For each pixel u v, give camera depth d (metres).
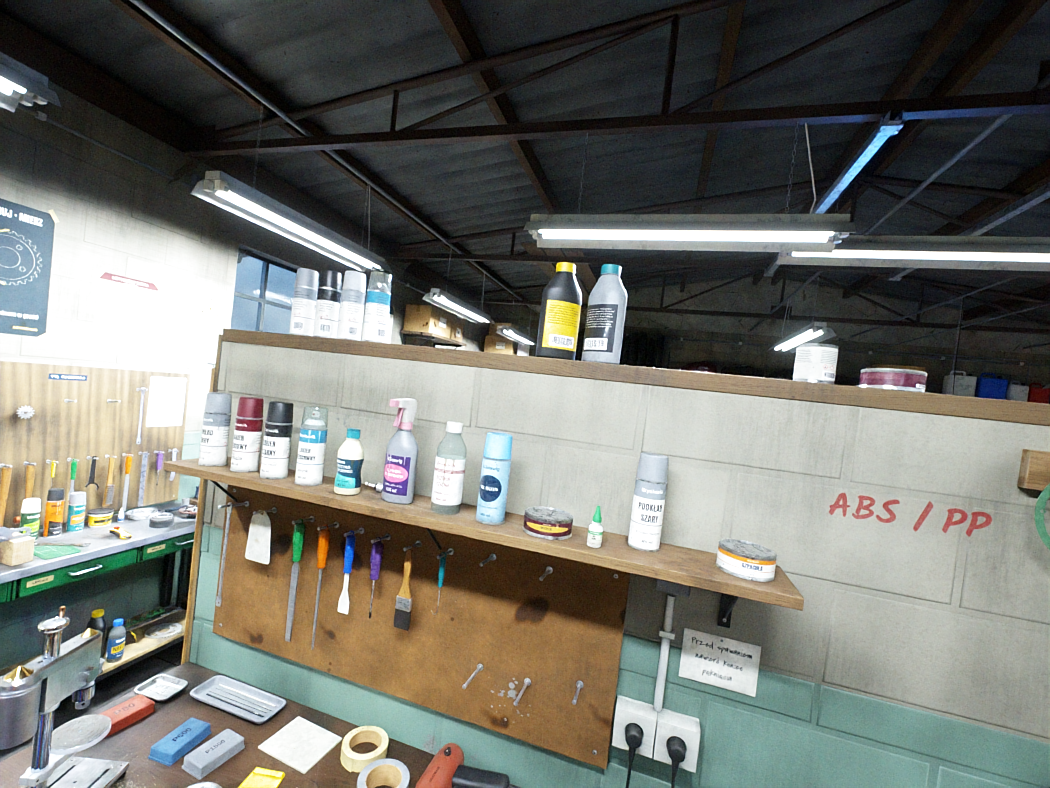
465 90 2.671
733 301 6.723
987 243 2.010
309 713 1.249
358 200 3.921
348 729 1.209
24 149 2.097
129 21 2.105
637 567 0.861
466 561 1.128
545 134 2.121
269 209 2.192
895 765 0.883
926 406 0.876
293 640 1.276
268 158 3.246
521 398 1.112
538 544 0.917
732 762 0.966
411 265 5.326
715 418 0.985
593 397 1.062
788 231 1.727
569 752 1.047
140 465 2.713
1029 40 2.275
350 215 4.207
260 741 1.138
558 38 2.089
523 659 1.082
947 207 3.827
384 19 2.153
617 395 1.046
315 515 1.260
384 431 1.223
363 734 1.172
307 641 1.262
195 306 2.937
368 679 1.204
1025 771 0.826
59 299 2.280
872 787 0.893
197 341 2.974
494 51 2.390
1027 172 3.159
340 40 2.251
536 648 1.074
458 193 3.856
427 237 4.791
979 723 0.847
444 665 1.141
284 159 3.304
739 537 0.967
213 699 1.257
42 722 0.857
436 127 2.964
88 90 2.316
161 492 2.849
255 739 1.143
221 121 2.829
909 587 0.880
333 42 2.262
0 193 2.041
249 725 1.184
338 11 2.090
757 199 4.214
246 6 2.082
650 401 1.025
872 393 0.902
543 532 0.940
